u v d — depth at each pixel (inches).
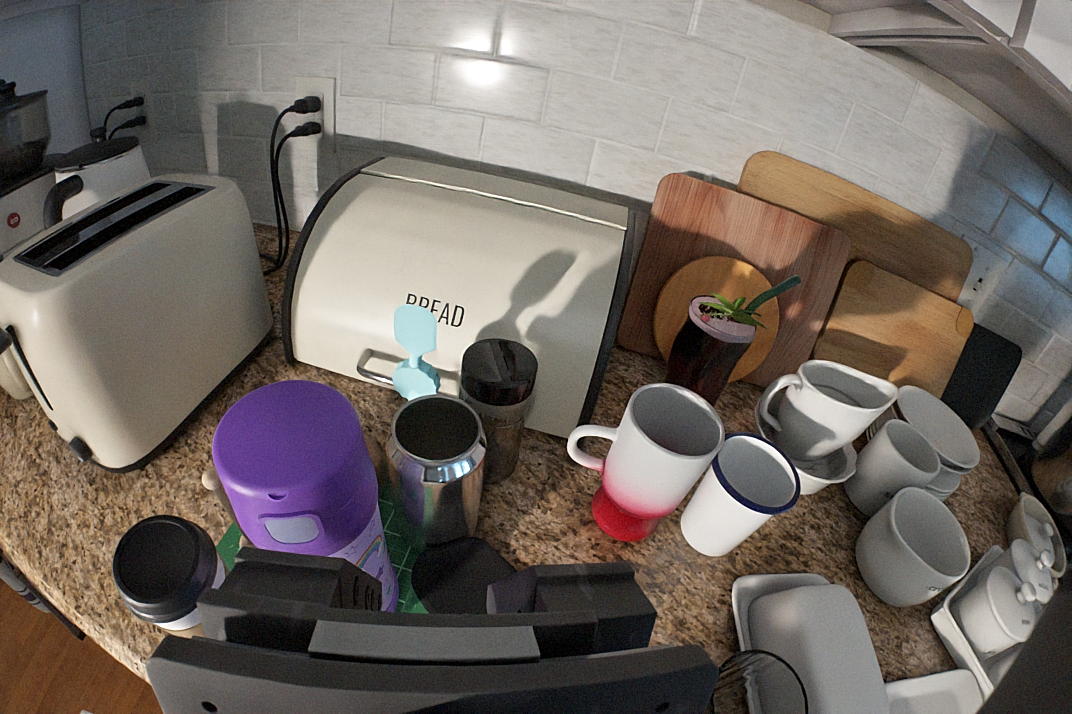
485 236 16.70
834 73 16.44
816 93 17.29
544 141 21.60
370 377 15.39
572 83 19.54
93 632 7.70
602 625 3.37
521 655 2.67
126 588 6.12
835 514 16.81
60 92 19.55
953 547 13.15
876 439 16.59
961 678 10.23
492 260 16.29
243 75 20.92
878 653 11.79
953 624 11.54
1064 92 5.88
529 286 16.12
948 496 17.36
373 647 2.50
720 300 15.42
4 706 16.07
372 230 16.46
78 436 10.18
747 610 12.75
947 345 20.45
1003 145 15.33
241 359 16.35
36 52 15.46
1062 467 16.99
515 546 13.67
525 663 2.68
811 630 10.04
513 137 21.72
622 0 16.68
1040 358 21.60
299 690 2.03
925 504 14.62
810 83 17.10
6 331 7.49
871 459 16.50
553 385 16.31
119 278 9.60
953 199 18.11
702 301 16.60
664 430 14.30
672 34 17.28
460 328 16.12
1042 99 8.94
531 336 15.98
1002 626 9.76
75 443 10.01
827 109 17.60
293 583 3.13
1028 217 16.92
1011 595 10.35
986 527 17.21
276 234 26.35
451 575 12.33
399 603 11.33
